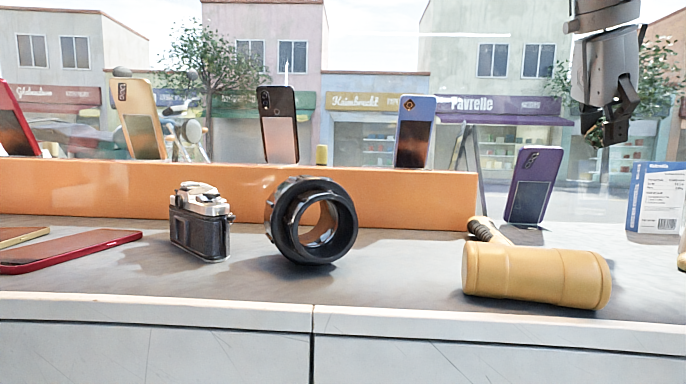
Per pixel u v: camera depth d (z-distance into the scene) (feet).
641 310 0.994
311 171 2.033
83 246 1.358
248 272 1.209
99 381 0.982
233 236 1.742
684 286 1.214
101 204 2.118
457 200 2.010
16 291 0.999
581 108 1.978
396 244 1.680
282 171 2.041
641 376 0.904
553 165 2.094
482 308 0.966
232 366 0.958
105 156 7.775
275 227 1.210
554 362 0.912
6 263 1.147
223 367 0.960
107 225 1.911
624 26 1.626
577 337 0.895
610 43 1.595
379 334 0.920
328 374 0.947
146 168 2.079
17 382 0.994
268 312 0.928
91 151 7.833
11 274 1.122
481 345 0.919
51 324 0.971
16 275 1.121
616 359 0.903
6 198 2.142
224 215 1.317
